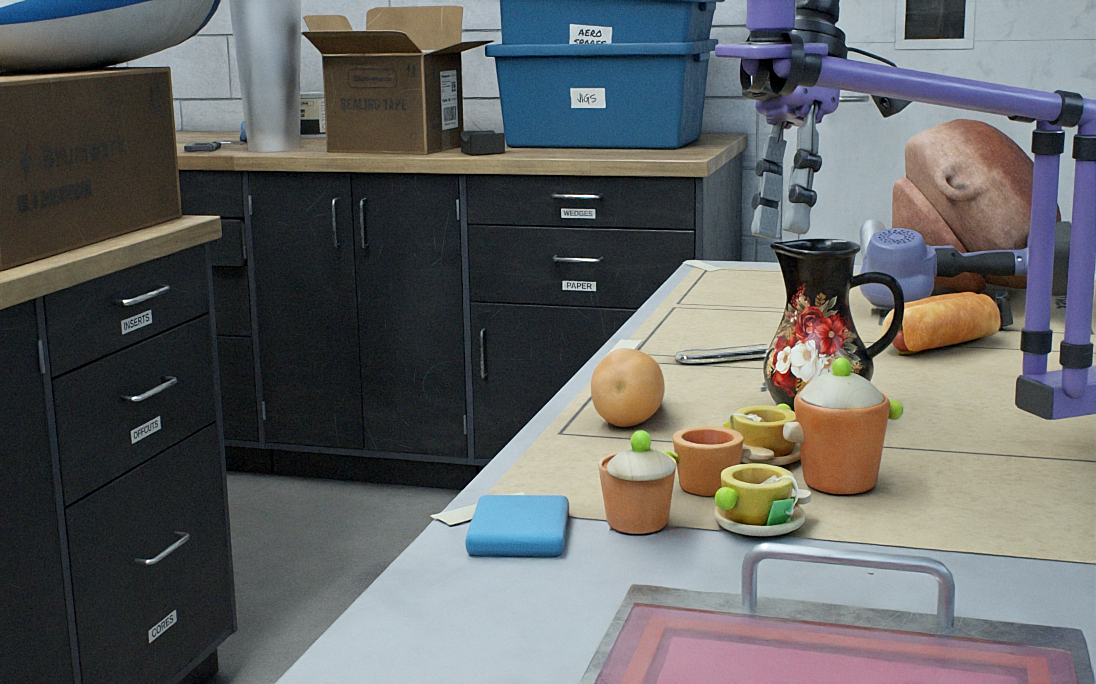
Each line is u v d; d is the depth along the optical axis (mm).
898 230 1605
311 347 3752
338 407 3767
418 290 3623
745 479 971
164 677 2459
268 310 3766
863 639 774
